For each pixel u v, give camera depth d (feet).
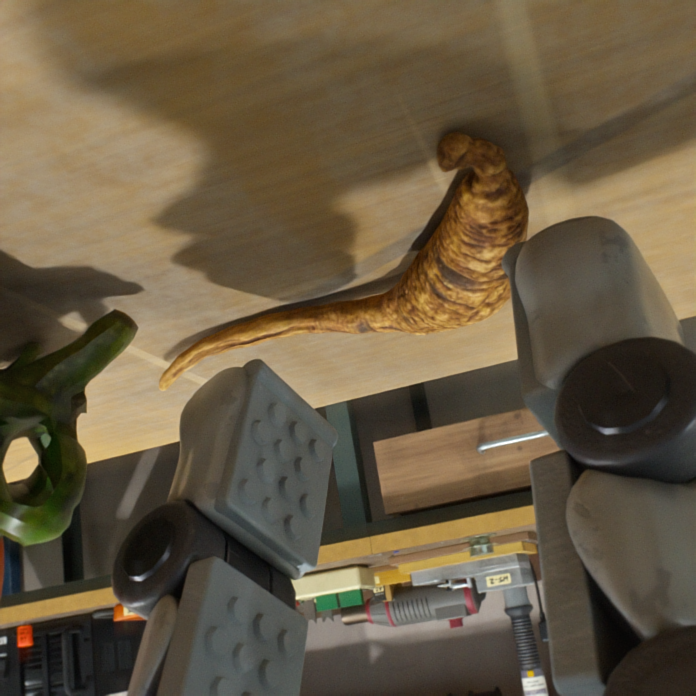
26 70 0.232
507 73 0.268
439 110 0.282
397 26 0.239
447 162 0.291
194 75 0.245
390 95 0.270
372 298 0.407
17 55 0.226
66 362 0.351
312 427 0.365
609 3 0.244
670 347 0.225
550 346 0.252
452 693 6.093
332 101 0.268
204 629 0.274
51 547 7.502
